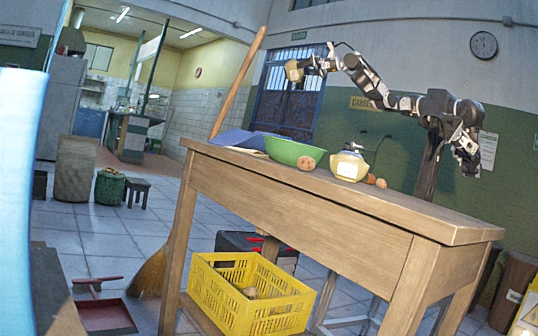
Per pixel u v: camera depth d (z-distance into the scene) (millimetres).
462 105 996
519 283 1706
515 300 1708
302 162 678
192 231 2787
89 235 2053
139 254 2011
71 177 2539
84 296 1332
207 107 6876
